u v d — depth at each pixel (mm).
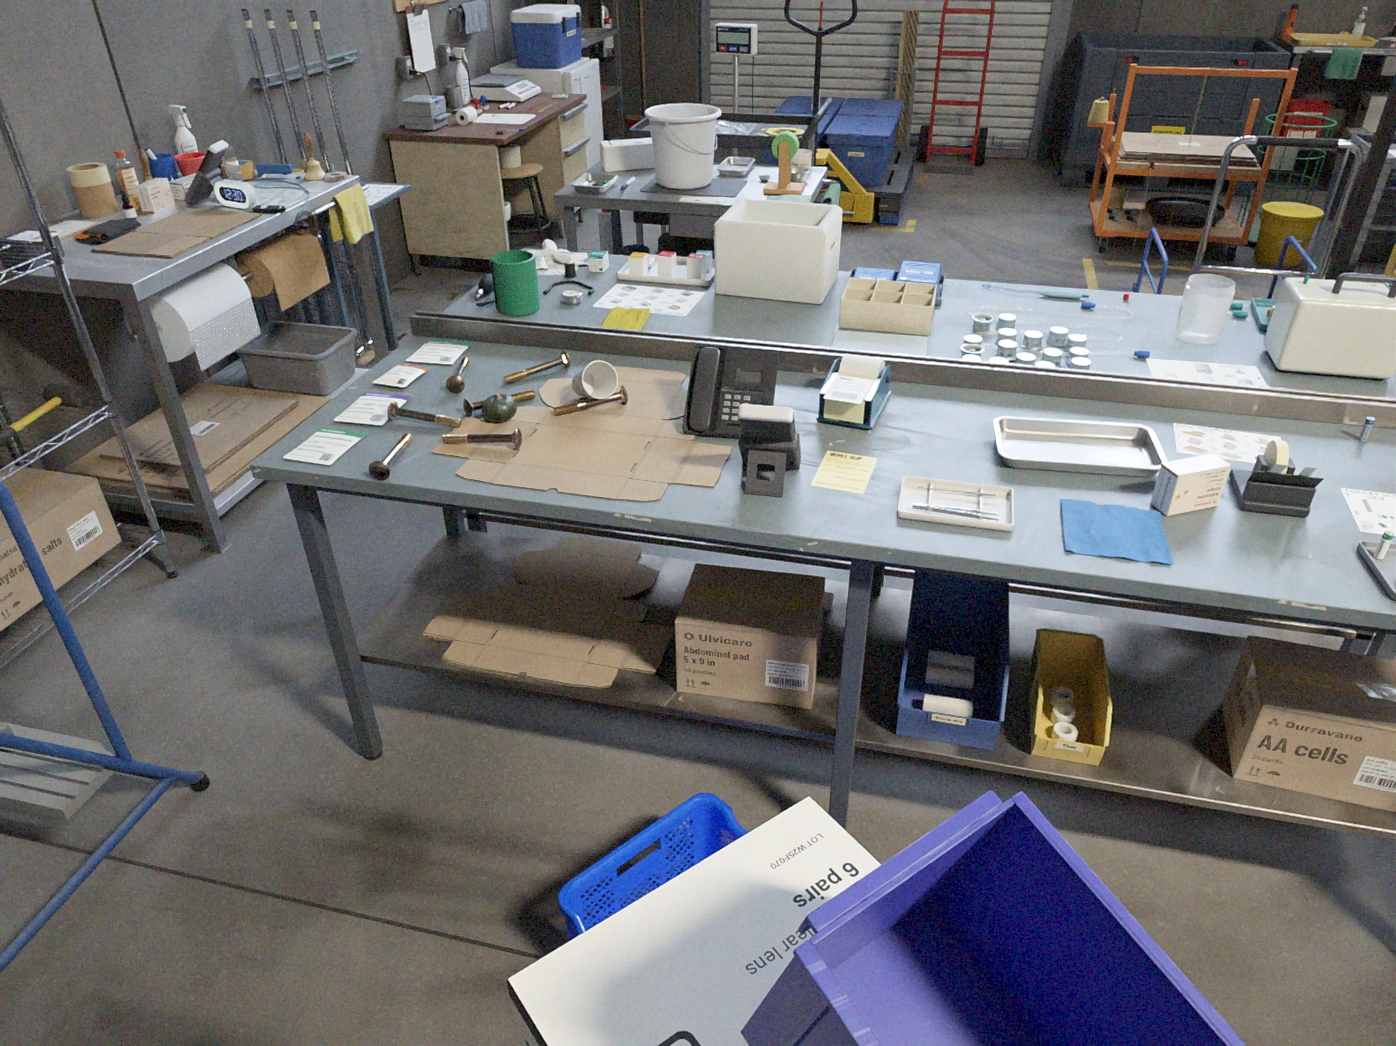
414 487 1880
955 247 5735
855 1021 385
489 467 1930
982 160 7246
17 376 3202
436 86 5467
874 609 2454
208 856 2219
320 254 3597
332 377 3855
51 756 1946
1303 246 5352
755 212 2768
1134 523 1746
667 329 2511
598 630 2378
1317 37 6407
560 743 2497
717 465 1928
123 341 3599
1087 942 453
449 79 5593
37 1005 1929
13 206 3113
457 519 2714
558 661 2286
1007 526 1722
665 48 7720
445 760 2453
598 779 2397
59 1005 1929
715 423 2023
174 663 2765
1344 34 6366
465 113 5116
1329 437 2005
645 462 1940
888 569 2596
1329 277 3940
